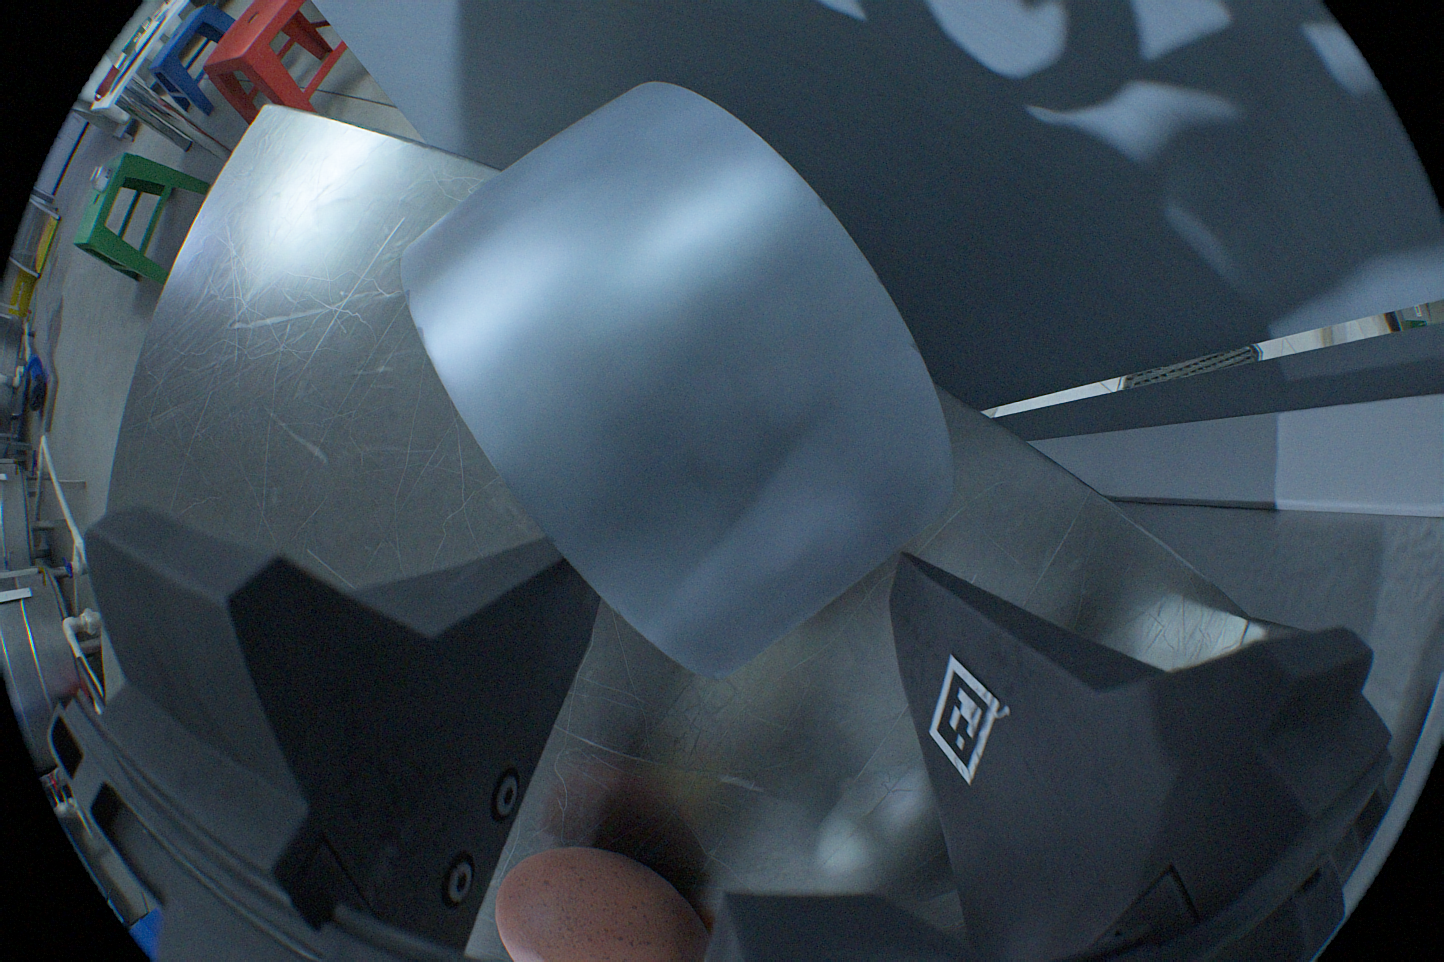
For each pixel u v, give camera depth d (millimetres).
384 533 168
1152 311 299
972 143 267
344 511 167
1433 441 74
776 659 172
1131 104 169
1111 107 180
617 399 66
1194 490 269
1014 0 155
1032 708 59
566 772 170
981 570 175
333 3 297
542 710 75
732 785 172
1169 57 128
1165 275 260
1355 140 63
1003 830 58
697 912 171
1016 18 165
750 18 247
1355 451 140
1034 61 184
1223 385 277
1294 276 171
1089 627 177
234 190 164
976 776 67
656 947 123
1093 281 317
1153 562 178
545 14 297
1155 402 352
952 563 175
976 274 401
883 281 502
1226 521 241
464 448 169
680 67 320
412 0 296
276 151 165
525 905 123
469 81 433
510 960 168
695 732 171
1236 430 245
